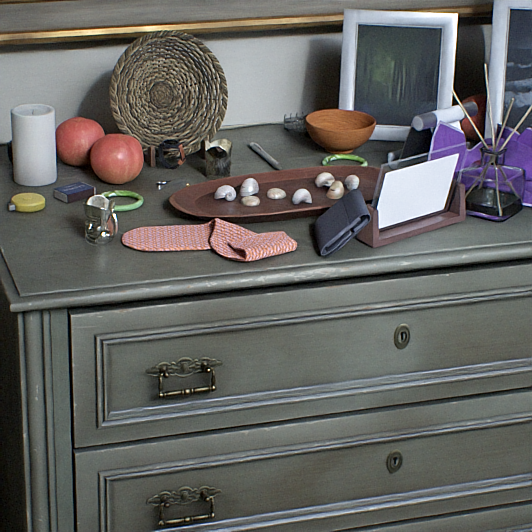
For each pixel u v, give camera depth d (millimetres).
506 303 2349
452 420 2394
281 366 2271
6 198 2433
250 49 2824
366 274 2258
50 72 2727
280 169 2569
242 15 2749
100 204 2286
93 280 2146
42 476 2217
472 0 2877
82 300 2111
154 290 2139
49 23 2652
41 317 2130
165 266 2196
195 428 2266
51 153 2481
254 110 2872
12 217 2359
